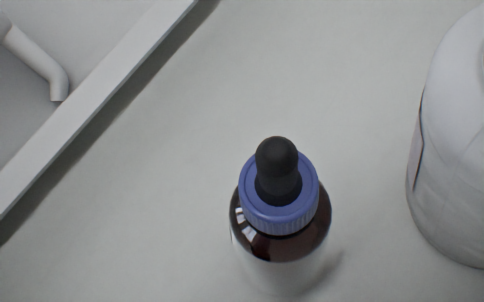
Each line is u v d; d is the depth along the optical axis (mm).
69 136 491
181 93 518
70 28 525
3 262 499
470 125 392
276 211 415
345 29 524
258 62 521
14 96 517
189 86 519
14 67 521
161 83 520
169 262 496
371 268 492
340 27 525
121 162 510
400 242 495
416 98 513
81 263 497
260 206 416
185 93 518
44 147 490
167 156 510
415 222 493
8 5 530
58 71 510
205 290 492
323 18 526
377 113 512
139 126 515
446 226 460
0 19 501
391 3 527
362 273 491
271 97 516
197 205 503
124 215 503
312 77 518
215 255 496
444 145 404
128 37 503
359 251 494
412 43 521
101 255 498
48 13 528
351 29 524
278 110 514
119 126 515
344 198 501
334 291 489
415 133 446
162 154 510
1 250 500
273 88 517
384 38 522
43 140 491
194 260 496
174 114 516
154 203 504
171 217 502
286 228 420
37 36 525
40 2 530
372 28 524
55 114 494
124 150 511
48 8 529
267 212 415
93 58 520
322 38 524
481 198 416
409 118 511
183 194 504
